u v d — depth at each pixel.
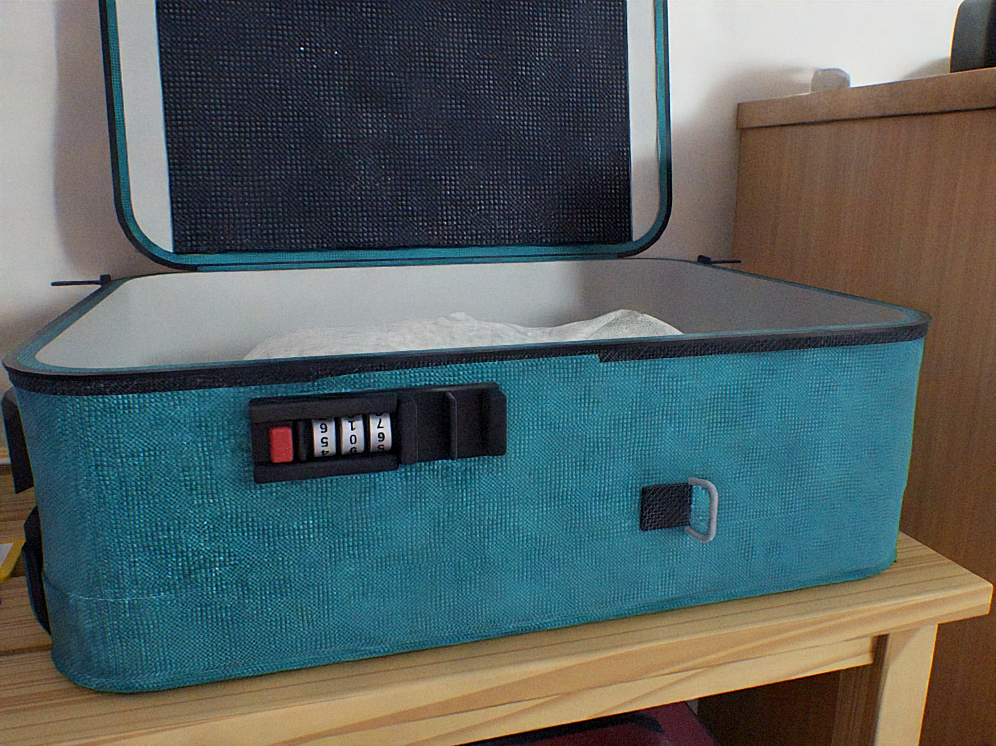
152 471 0.319
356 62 0.640
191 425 0.319
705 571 0.406
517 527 0.370
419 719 0.359
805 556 0.422
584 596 0.390
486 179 0.676
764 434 0.397
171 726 0.328
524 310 0.686
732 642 0.398
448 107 0.662
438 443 0.344
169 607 0.334
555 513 0.374
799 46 0.805
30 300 0.669
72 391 0.306
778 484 0.407
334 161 0.641
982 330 0.533
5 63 0.624
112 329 0.501
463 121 0.667
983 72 0.511
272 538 0.340
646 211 0.718
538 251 0.691
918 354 0.419
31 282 0.666
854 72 0.828
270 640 0.350
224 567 0.337
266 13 0.619
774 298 0.563
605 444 0.373
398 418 0.332
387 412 0.328
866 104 0.614
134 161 0.602
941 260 0.562
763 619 0.407
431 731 0.388
